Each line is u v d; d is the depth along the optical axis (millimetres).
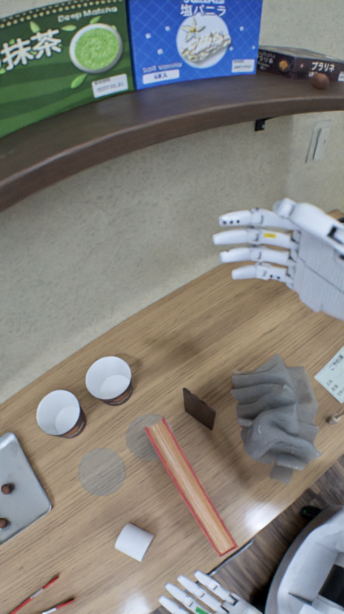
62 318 576
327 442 598
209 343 689
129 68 201
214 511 353
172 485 564
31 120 195
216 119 209
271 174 612
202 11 168
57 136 178
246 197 632
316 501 1334
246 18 191
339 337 702
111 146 181
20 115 184
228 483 566
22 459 574
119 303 660
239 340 693
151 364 667
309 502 1333
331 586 738
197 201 557
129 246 546
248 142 494
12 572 480
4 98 161
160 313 722
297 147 577
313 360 675
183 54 212
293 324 714
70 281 518
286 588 911
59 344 628
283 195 705
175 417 619
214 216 624
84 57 168
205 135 431
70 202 394
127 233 517
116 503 548
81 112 202
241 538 524
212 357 675
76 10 121
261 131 485
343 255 217
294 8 249
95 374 608
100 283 574
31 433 599
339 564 775
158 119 184
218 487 563
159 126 188
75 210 411
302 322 717
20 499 540
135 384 647
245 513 543
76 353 677
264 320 717
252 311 727
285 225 256
